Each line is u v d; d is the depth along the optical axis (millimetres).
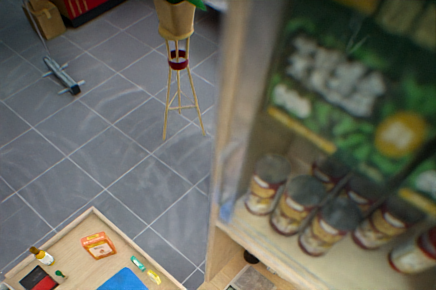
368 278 492
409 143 247
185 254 2008
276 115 330
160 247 2032
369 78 234
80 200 2195
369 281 490
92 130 2482
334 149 305
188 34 1693
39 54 2901
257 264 994
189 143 2414
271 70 316
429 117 223
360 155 288
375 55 220
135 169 2310
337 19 222
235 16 226
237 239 534
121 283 1009
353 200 447
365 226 478
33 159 2359
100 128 2491
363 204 444
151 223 2111
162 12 1611
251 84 270
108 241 966
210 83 2711
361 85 242
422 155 290
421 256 435
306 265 503
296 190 435
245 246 531
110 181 2264
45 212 2155
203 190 2223
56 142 2431
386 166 276
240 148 348
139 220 2121
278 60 281
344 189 457
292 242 521
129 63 2834
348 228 409
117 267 1038
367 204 443
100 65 2826
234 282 910
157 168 2312
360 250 513
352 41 225
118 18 3138
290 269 500
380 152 271
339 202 426
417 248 436
